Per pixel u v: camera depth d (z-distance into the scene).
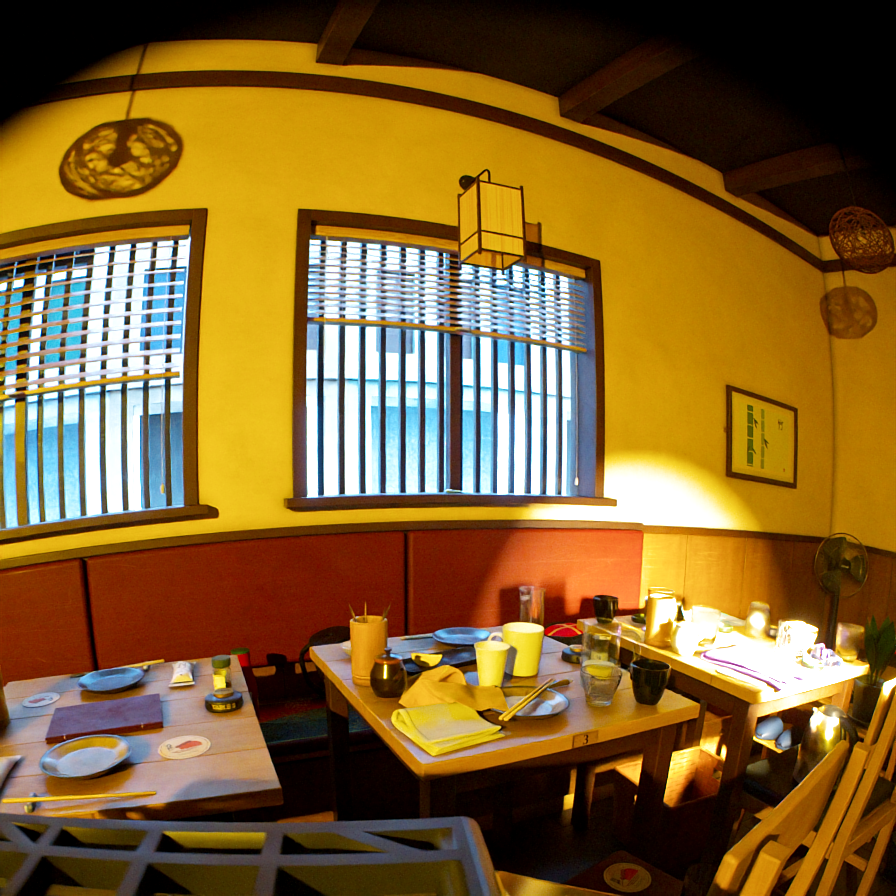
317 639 1.817
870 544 2.686
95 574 1.635
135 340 1.547
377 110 1.477
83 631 1.666
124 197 1.314
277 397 1.733
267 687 1.997
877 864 1.268
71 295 1.402
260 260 1.563
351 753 1.718
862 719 1.597
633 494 2.322
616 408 2.181
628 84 1.349
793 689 1.243
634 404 2.206
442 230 1.719
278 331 1.665
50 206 1.222
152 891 0.241
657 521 2.407
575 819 1.961
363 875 0.250
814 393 2.614
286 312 1.653
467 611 2.135
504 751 0.952
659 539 2.437
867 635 1.555
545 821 2.038
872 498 2.610
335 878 0.249
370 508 1.953
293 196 1.517
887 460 2.453
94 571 1.631
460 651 1.418
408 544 1.996
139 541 1.679
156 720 1.015
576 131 1.733
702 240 2.094
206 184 1.399
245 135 1.370
